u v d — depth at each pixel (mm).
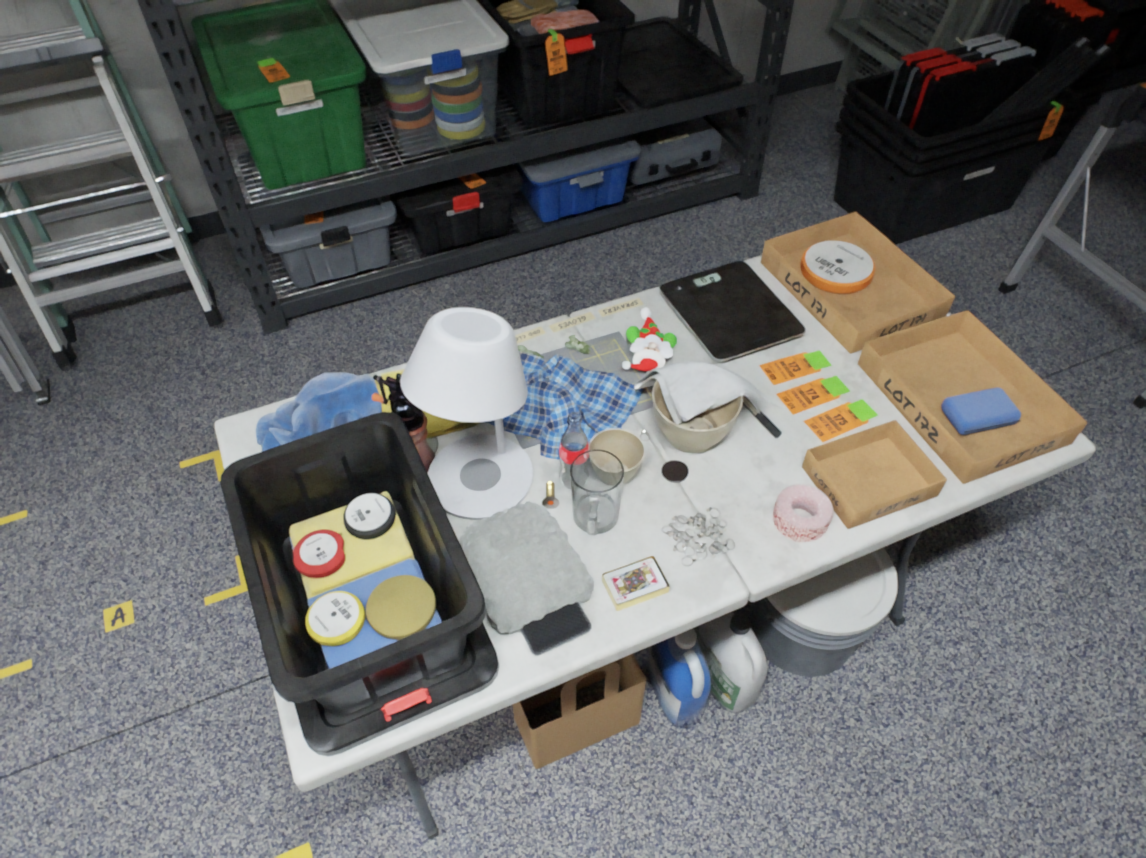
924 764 1917
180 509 2391
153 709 2015
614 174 3033
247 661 2092
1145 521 2339
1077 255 2689
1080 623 2140
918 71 2897
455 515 1465
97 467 2491
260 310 2788
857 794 1876
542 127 2812
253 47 2501
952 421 1582
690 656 1813
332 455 1352
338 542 1319
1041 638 2115
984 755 1929
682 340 1754
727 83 2950
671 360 1716
